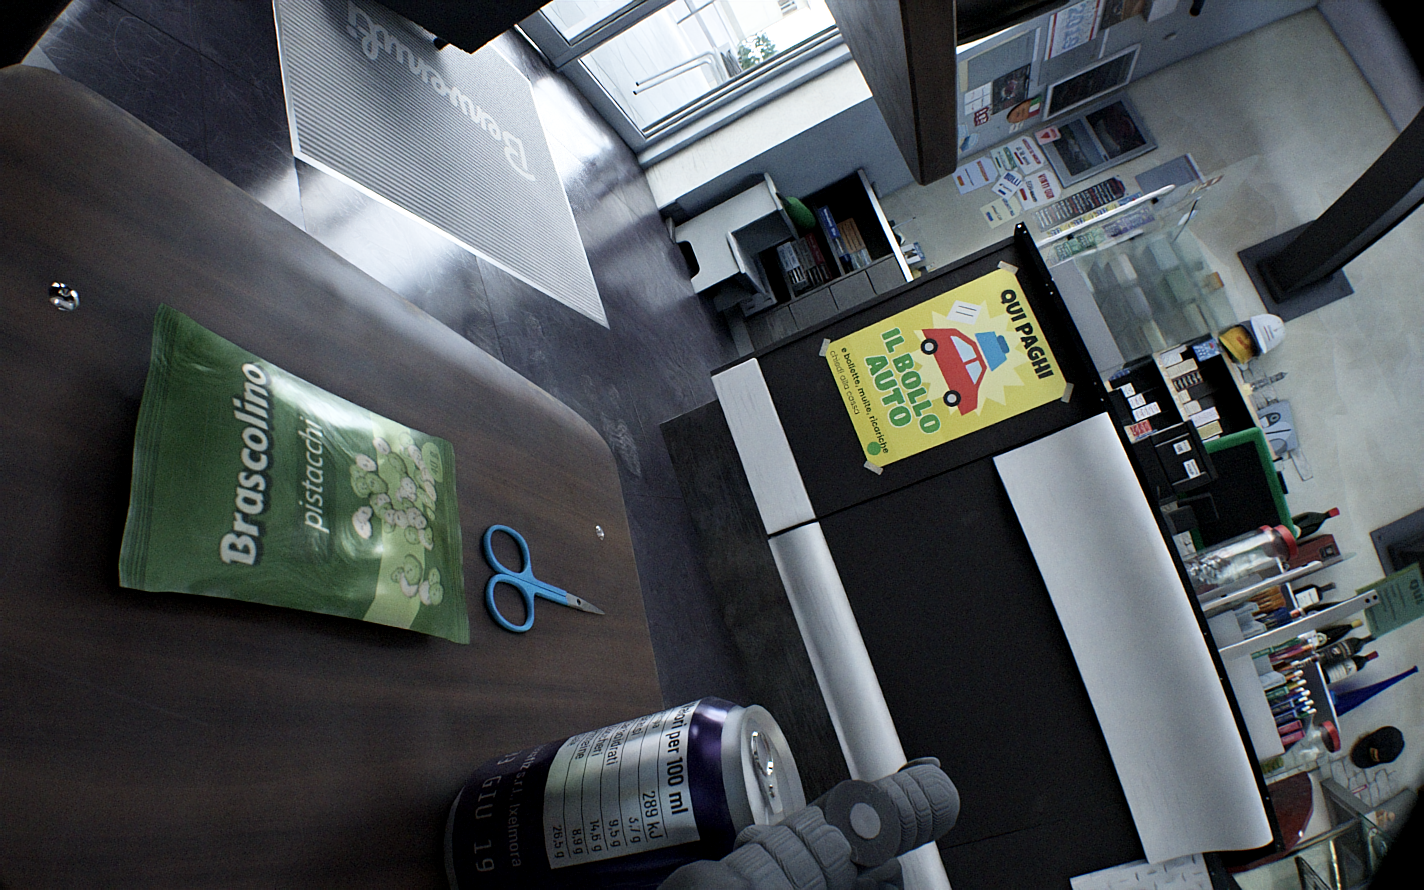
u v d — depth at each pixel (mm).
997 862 1516
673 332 2596
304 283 283
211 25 935
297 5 1158
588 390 1681
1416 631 2632
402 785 232
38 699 144
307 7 1185
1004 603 1582
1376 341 2833
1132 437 3081
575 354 1694
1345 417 2860
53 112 198
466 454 342
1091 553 1479
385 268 1127
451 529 292
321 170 1065
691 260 3417
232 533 193
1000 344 1644
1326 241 2474
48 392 172
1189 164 3216
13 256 173
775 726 242
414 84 1463
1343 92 2955
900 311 1739
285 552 206
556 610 360
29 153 186
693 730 214
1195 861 1346
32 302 175
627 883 202
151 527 176
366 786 219
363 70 1290
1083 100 3372
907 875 1530
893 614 1668
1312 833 2688
